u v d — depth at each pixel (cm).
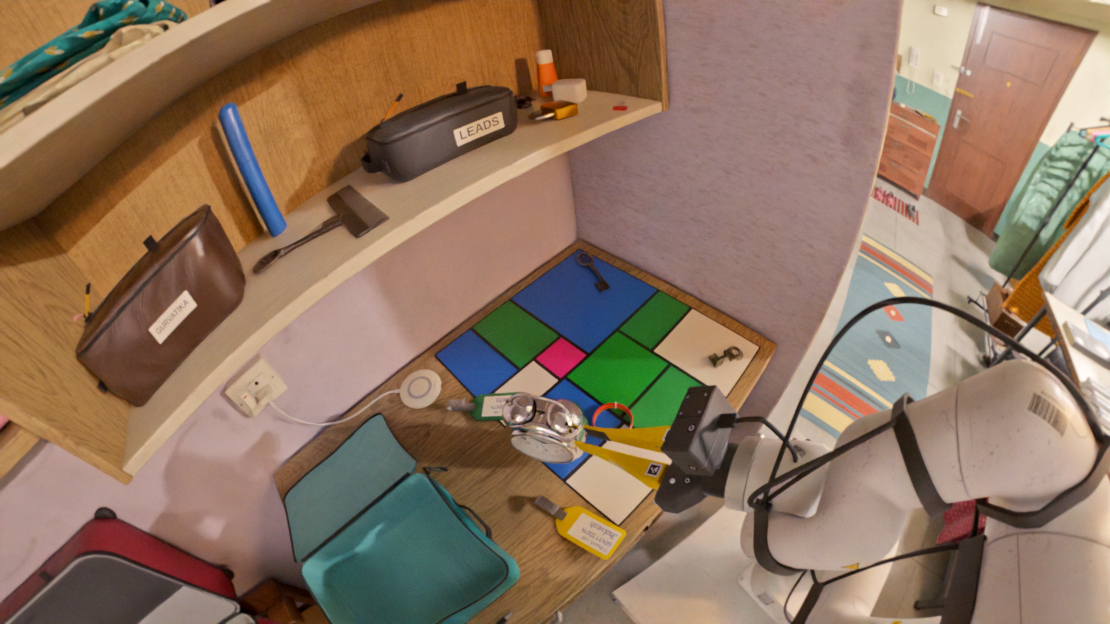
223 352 26.1
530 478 56.9
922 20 126.1
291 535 44.4
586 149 77.4
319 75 38.0
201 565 41.7
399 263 66.0
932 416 13.1
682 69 49.1
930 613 47.8
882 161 234.7
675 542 103.2
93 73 7.2
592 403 65.1
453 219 70.1
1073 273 42.2
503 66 58.7
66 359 13.7
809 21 28.3
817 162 41.8
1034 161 102.1
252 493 57.0
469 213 72.1
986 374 10.1
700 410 29.1
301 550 41.2
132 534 27.9
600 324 77.2
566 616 90.1
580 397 66.2
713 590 41.6
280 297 30.3
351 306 62.3
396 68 46.0
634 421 61.5
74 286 17.3
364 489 50.3
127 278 19.3
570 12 52.0
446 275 75.3
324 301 57.7
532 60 61.9
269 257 35.7
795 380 136.1
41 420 8.8
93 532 20.5
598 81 59.6
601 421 62.4
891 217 206.6
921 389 112.4
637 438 41.7
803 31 30.1
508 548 48.9
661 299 79.7
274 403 51.6
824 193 43.8
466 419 65.9
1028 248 81.3
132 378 19.8
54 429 9.8
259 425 54.9
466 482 57.4
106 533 22.5
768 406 79.4
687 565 45.7
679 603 41.4
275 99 35.0
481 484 56.9
